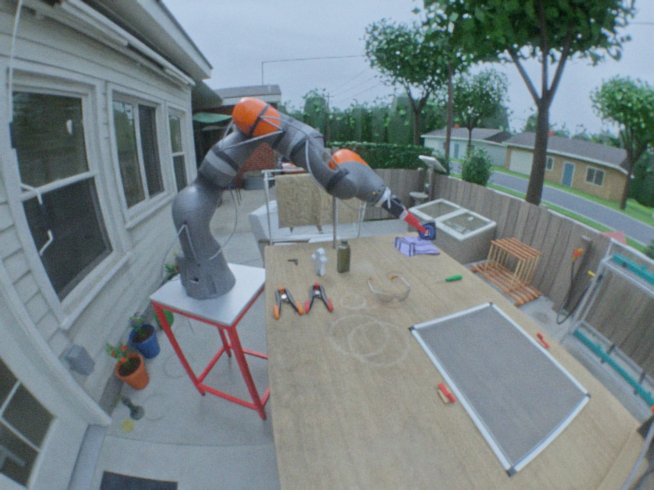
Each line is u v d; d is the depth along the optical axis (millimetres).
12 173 473
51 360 614
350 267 1039
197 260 862
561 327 1507
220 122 5090
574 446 225
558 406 334
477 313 715
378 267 1034
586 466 167
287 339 659
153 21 1165
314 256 979
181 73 2228
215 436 990
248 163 7013
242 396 1261
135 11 935
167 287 977
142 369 1167
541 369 451
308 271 1012
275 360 586
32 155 2300
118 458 697
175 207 769
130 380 1087
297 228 3906
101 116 1113
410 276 959
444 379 498
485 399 423
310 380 530
